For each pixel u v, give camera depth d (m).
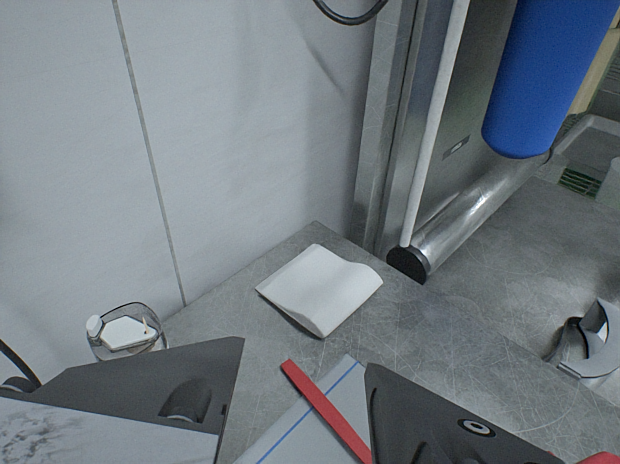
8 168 0.335
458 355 0.489
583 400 0.454
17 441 0.060
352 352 0.487
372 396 0.126
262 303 0.535
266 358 0.478
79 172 0.378
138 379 0.086
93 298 0.453
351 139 0.677
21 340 0.414
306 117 0.570
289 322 0.515
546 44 0.529
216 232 0.546
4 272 0.371
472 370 0.476
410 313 0.531
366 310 0.532
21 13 0.295
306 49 0.512
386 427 0.108
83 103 0.353
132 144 0.403
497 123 0.620
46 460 0.058
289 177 0.605
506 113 0.602
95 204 0.404
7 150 0.328
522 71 0.562
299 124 0.567
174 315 0.517
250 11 0.430
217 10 0.402
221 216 0.539
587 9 0.495
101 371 0.086
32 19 0.302
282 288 0.545
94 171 0.388
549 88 0.557
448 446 0.091
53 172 0.361
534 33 0.532
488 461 0.083
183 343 0.489
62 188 0.373
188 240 0.516
